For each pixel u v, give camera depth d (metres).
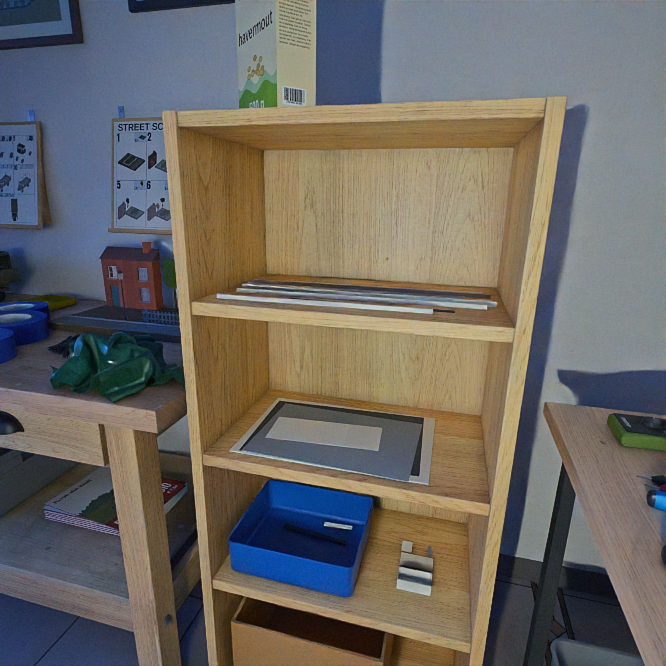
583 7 0.944
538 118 0.495
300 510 0.992
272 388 1.004
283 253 0.910
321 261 0.894
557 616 1.228
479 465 0.724
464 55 1.023
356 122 0.540
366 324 0.605
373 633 1.057
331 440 0.781
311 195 0.863
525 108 0.490
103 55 1.246
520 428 1.227
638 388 1.120
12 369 0.875
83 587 0.991
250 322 0.875
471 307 0.657
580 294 1.096
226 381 0.800
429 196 0.808
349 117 0.539
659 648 0.355
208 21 1.149
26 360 0.924
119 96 1.267
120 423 0.737
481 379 0.875
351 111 0.537
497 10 0.984
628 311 1.079
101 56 1.249
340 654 0.815
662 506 0.513
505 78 1.015
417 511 0.993
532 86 1.006
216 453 0.745
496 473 0.610
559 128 0.483
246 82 0.674
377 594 0.790
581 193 1.038
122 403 0.739
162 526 0.928
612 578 0.445
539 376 1.176
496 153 0.762
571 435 0.682
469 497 0.644
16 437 0.894
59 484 1.340
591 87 0.978
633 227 1.029
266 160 0.867
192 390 0.705
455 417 0.885
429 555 0.872
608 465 0.605
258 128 0.598
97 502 1.204
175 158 0.607
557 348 1.145
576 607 1.256
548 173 0.497
